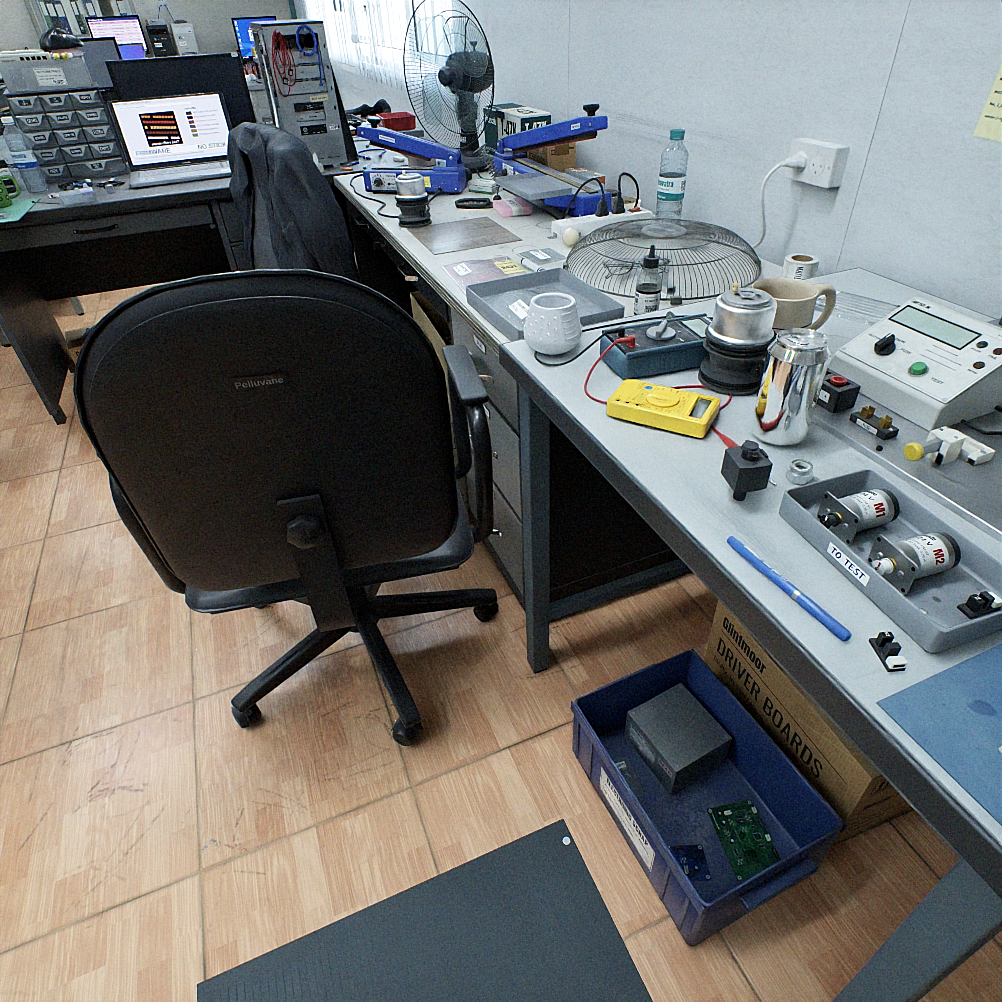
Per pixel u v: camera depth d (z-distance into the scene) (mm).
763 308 808
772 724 1256
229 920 1114
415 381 847
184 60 2394
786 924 1079
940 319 818
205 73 2438
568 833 1206
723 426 811
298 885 1154
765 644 581
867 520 620
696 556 649
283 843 1213
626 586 1443
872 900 1102
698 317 975
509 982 1027
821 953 1045
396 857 1186
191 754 1364
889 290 1141
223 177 2331
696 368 936
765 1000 1000
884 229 1204
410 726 1334
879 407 814
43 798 1299
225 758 1354
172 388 772
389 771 1318
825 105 1248
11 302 2293
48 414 2542
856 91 1182
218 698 1472
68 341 2672
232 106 2525
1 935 1109
